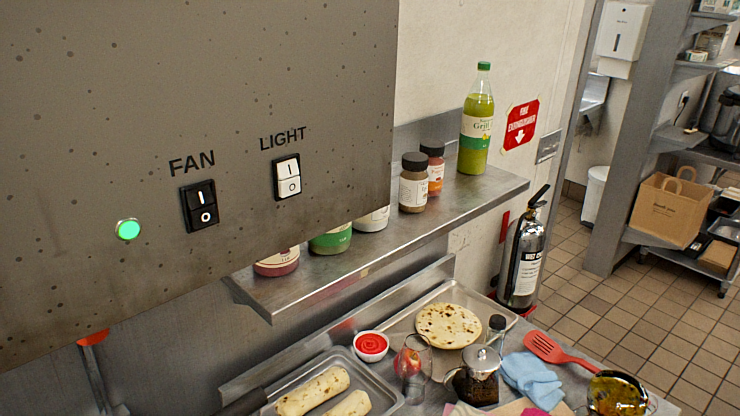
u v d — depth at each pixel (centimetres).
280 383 128.1
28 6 25.6
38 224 29.6
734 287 327.8
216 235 38.6
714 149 303.8
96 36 28.2
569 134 209.2
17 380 88.4
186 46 31.8
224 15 32.8
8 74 26.1
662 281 331.2
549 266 342.5
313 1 37.0
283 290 93.8
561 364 142.0
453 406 127.1
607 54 362.6
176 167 34.3
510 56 159.2
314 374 135.3
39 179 28.8
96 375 96.1
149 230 34.6
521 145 185.6
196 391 118.3
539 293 316.2
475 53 146.1
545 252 238.8
